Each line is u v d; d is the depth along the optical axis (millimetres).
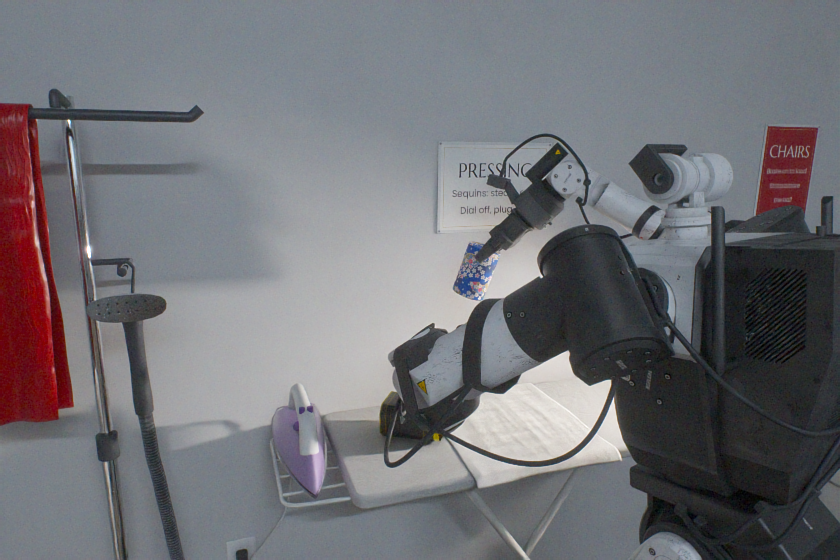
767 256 598
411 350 745
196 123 1214
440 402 716
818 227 691
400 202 1399
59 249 1179
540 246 1556
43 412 1011
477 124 1422
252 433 1398
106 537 1334
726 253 633
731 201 1744
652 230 1163
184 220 1246
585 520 1822
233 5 1190
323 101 1290
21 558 1282
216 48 1197
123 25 1134
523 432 1327
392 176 1379
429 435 690
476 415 1409
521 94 1444
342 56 1283
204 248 1272
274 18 1221
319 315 1391
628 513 1878
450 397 704
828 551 669
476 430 1334
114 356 1257
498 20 1384
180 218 1243
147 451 1122
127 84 1157
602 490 1819
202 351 1317
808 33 1706
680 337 631
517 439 1295
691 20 1563
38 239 957
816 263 562
